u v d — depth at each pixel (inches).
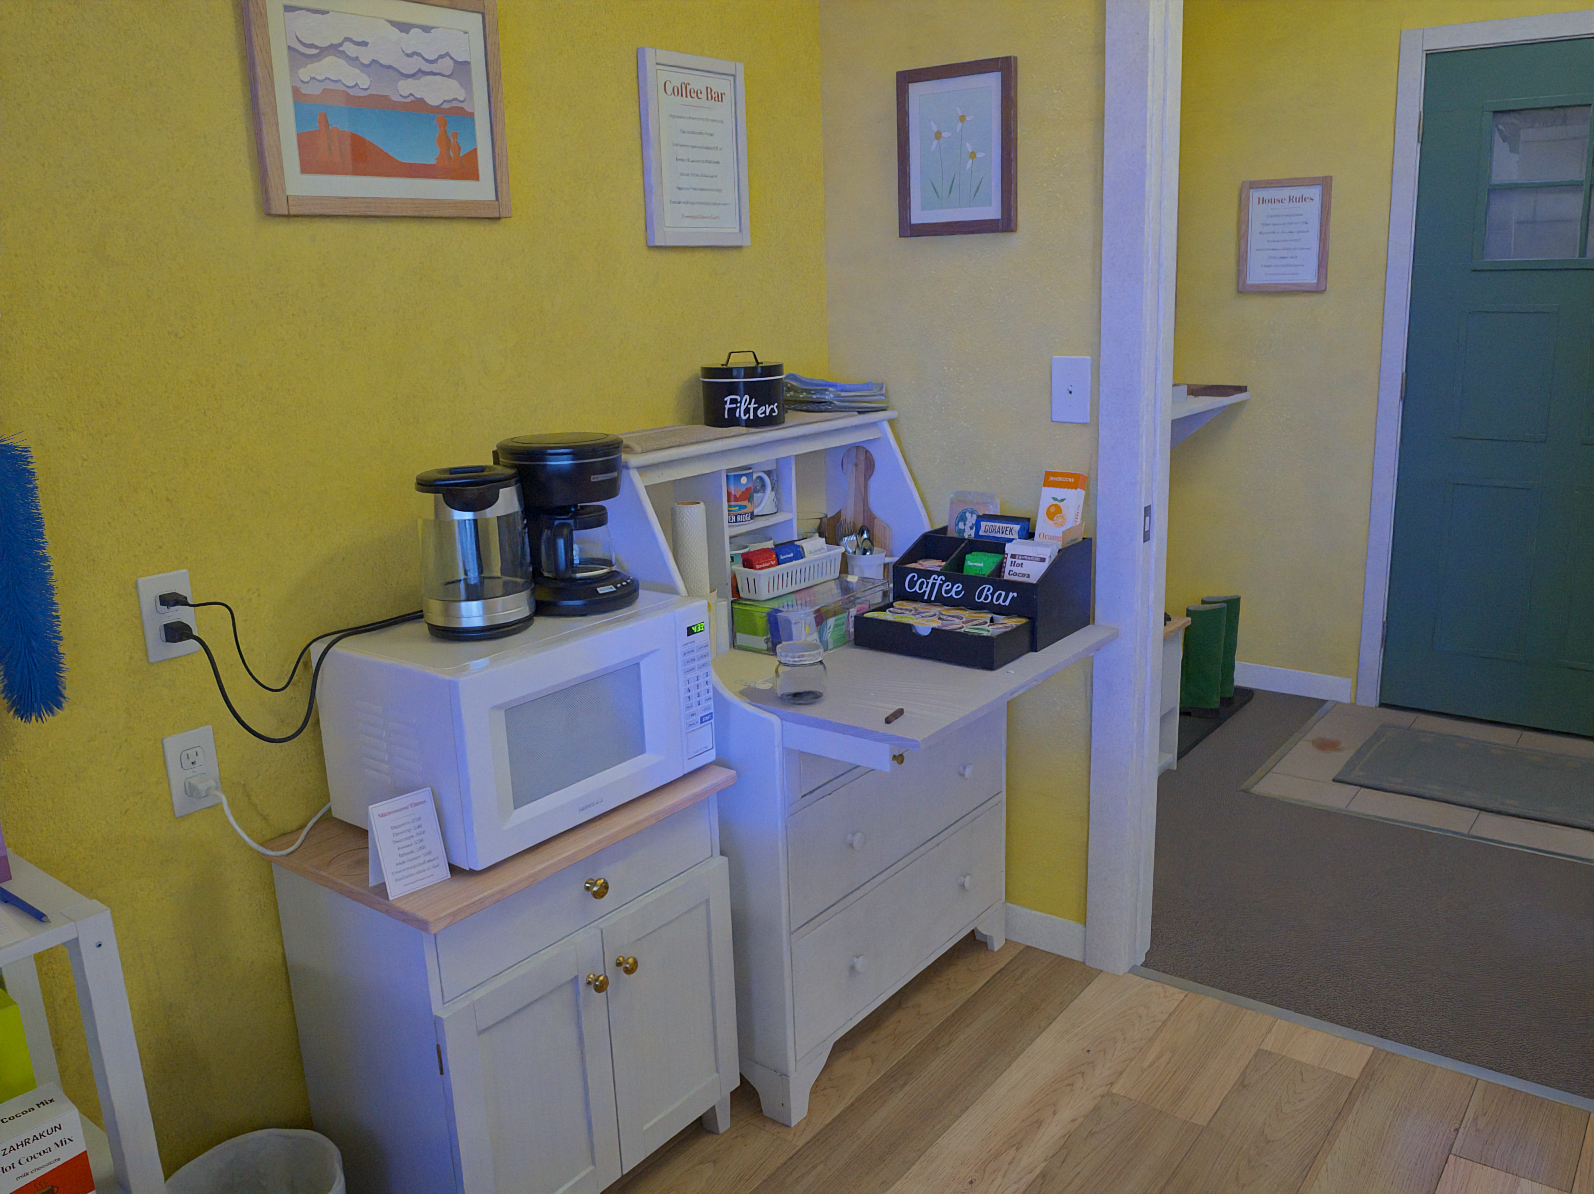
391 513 76.09
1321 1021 95.88
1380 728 155.56
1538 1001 97.25
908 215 100.40
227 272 66.11
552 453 72.01
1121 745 99.17
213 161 64.73
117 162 60.92
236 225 66.16
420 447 77.16
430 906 63.23
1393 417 154.96
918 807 94.51
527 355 82.90
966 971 105.16
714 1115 85.28
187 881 68.41
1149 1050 93.43
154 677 65.65
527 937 69.05
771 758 79.95
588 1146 74.33
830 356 108.85
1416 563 157.67
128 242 61.85
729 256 97.38
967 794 100.42
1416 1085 87.93
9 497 56.20
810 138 103.45
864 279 105.13
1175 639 141.11
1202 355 168.36
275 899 72.88
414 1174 69.32
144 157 61.92
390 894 64.01
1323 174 154.38
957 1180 80.56
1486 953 104.48
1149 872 105.22
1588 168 137.36
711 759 79.62
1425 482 155.03
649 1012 77.30
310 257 69.79
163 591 65.28
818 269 106.43
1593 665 147.72
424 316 76.21
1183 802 136.97
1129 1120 85.72
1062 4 90.08
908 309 103.21
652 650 74.06
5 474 56.08
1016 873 108.56
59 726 62.05
